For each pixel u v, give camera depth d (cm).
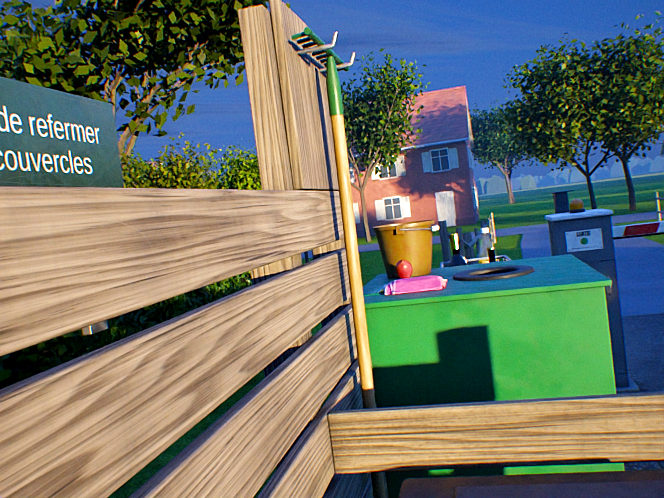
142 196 64.2
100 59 1443.8
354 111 3718.2
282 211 109.5
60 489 47.6
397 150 3648.5
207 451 71.7
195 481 68.2
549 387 166.6
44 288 48.5
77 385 50.9
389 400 175.9
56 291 49.8
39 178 55.9
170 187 1413.7
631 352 473.9
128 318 470.7
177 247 70.3
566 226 386.8
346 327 147.2
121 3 1341.7
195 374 71.0
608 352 162.9
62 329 50.0
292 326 107.5
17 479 43.6
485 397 170.3
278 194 108.4
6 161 52.2
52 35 1401.5
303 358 111.6
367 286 211.1
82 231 53.9
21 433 44.4
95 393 53.1
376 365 175.9
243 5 1480.6
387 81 3545.4
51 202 50.4
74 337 606.0
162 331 65.1
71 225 52.5
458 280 196.7
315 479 110.3
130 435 57.4
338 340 138.2
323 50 136.2
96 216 56.1
